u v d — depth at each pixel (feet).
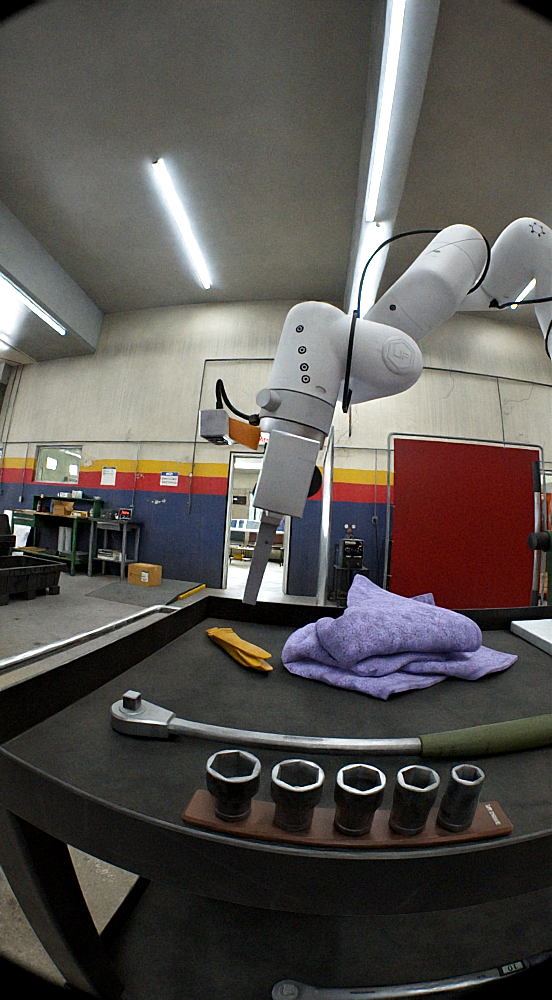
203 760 0.533
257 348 17.788
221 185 10.384
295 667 0.999
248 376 17.609
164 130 7.691
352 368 1.069
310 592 15.908
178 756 0.534
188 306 18.608
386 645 0.909
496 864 0.200
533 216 9.206
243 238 13.391
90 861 1.628
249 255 14.531
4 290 11.689
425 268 1.146
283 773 0.406
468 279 1.179
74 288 15.732
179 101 6.623
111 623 1.143
